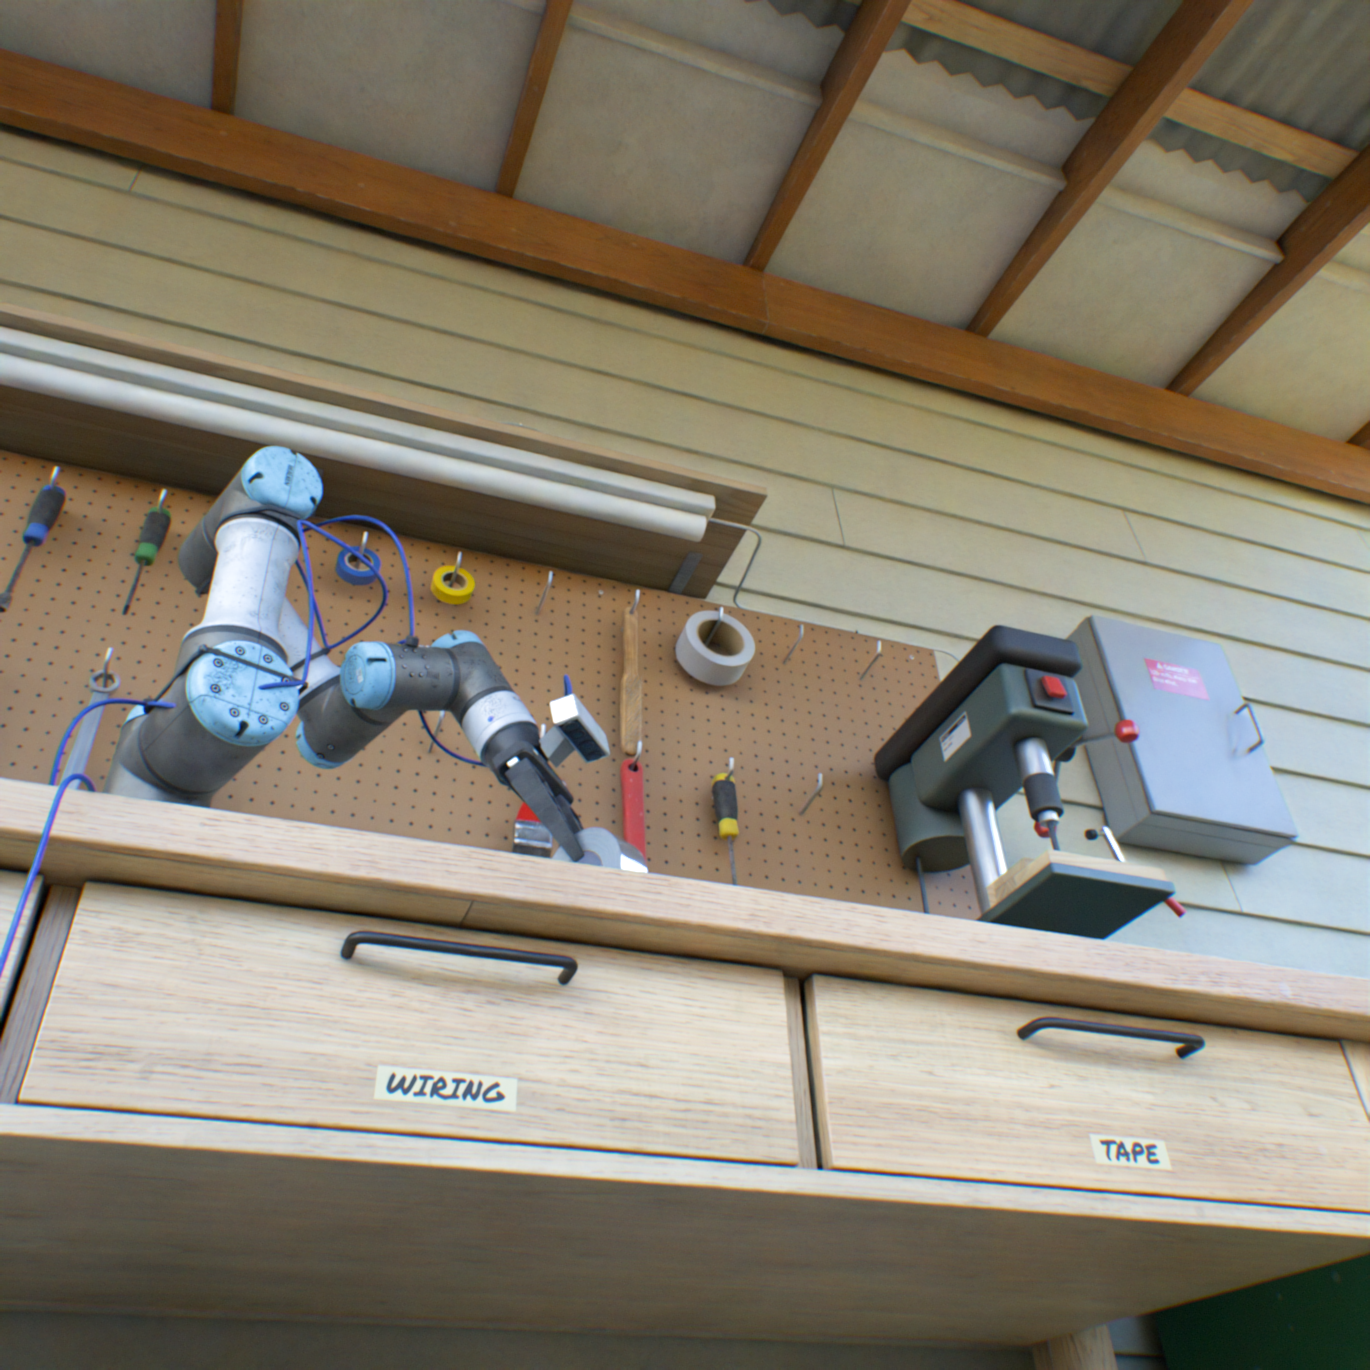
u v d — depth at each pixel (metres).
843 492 2.400
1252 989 1.038
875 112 2.450
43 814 0.787
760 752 1.833
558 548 1.963
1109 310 2.824
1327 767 2.357
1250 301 2.781
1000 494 2.569
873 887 1.747
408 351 2.221
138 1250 0.962
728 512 1.902
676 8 2.319
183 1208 0.859
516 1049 0.848
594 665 1.830
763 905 0.927
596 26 2.285
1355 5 2.318
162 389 1.655
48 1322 1.179
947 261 2.714
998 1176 0.909
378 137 2.465
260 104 2.407
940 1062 0.953
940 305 2.807
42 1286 1.069
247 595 1.049
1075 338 2.887
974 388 2.711
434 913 0.877
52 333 1.616
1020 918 1.451
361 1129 0.785
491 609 1.831
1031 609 2.364
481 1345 1.287
